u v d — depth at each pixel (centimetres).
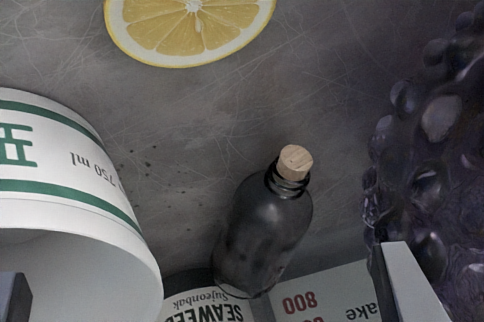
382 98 35.9
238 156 36.7
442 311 16.1
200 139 34.8
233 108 33.7
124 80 30.5
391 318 16.4
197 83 31.7
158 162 35.4
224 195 39.1
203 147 35.4
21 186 25.2
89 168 28.4
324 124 36.4
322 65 32.9
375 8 30.8
